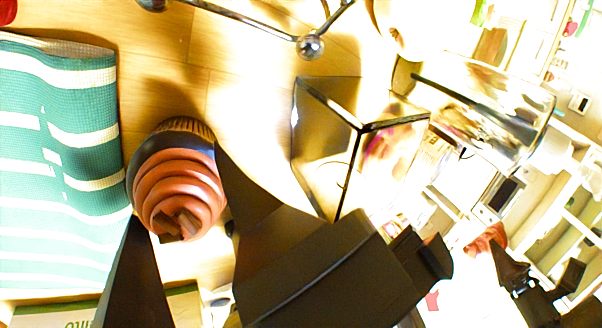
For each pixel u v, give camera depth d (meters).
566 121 0.678
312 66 0.132
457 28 0.090
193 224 0.071
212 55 0.094
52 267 0.078
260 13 0.096
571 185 0.547
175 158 0.075
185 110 0.101
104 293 0.050
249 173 0.153
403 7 0.091
